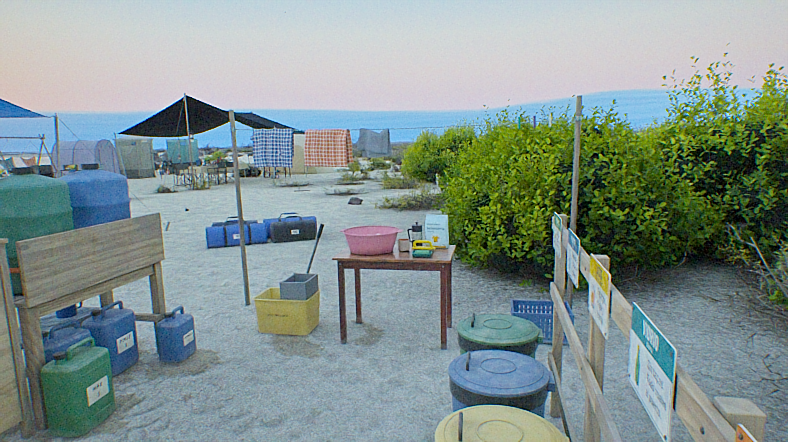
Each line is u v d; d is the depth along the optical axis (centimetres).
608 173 487.2
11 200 244.9
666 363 78.9
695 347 331.5
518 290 468.0
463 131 1709.0
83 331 287.1
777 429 236.9
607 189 446.1
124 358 315.5
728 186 507.6
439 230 359.2
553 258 453.8
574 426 243.4
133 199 1434.0
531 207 468.0
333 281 514.5
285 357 331.3
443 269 328.5
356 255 345.4
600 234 450.6
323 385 291.3
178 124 1915.5
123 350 314.5
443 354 330.1
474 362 188.5
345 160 402.1
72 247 263.1
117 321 309.4
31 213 249.1
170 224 935.4
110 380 263.1
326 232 807.8
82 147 2279.3
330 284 503.6
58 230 259.9
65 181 287.6
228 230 702.0
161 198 1443.6
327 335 368.1
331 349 342.6
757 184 514.0
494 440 138.7
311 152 408.9
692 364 306.8
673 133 604.8
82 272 269.7
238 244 709.5
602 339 152.2
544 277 467.5
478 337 215.2
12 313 235.3
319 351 339.7
